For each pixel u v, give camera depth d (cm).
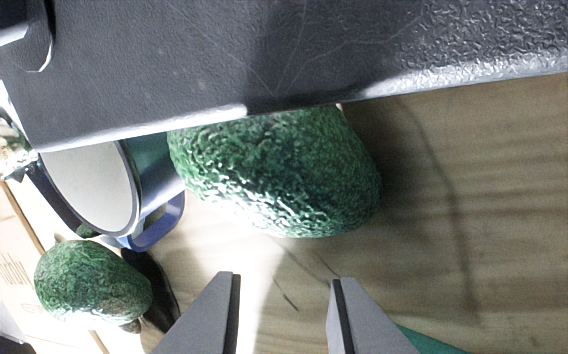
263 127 18.9
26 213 55.9
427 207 25.2
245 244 34.8
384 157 25.3
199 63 7.8
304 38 6.5
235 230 34.7
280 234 22.5
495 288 25.0
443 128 22.8
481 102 21.2
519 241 23.0
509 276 24.2
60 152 29.4
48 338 72.2
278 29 6.7
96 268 37.9
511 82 20.1
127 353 57.3
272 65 7.0
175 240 39.6
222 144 19.0
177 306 44.4
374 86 6.4
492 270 24.6
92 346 61.3
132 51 8.5
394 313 29.8
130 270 41.7
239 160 19.0
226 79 7.6
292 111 19.4
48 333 70.8
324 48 6.4
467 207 23.9
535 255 22.9
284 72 7.0
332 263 30.8
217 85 7.8
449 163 23.4
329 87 6.7
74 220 38.6
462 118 22.0
